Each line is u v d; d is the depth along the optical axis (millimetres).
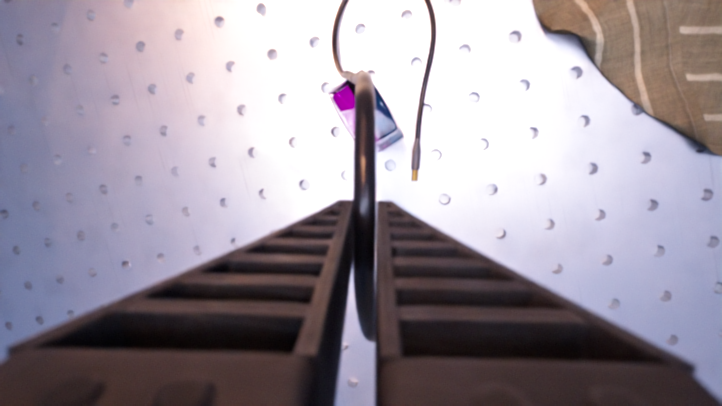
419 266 60
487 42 393
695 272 395
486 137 405
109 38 448
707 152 379
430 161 417
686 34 360
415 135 408
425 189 422
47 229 495
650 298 405
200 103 444
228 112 441
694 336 404
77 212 486
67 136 473
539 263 416
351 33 410
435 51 401
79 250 493
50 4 452
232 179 451
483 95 400
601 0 362
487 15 389
